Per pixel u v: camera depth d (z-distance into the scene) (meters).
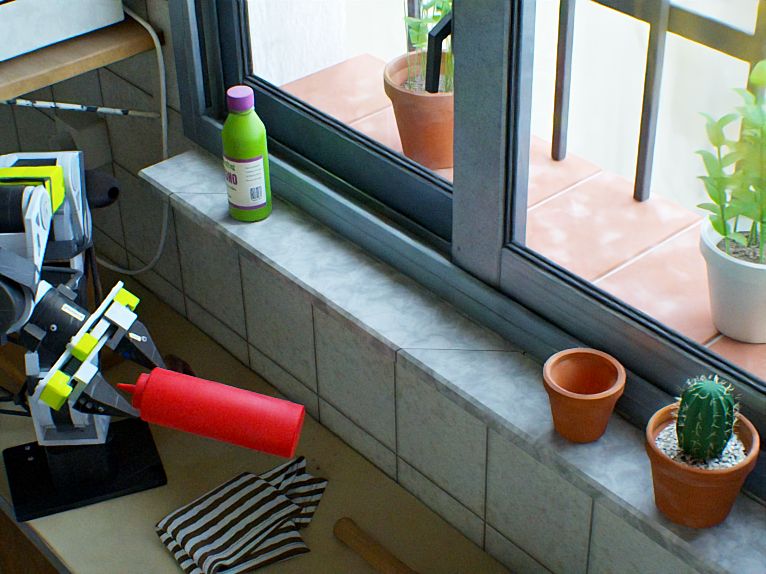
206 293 1.851
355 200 1.516
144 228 1.921
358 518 1.597
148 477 1.646
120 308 1.393
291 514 1.587
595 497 1.183
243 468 1.671
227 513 1.581
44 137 2.067
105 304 1.392
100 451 1.616
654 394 1.206
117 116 1.843
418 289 1.418
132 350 1.401
